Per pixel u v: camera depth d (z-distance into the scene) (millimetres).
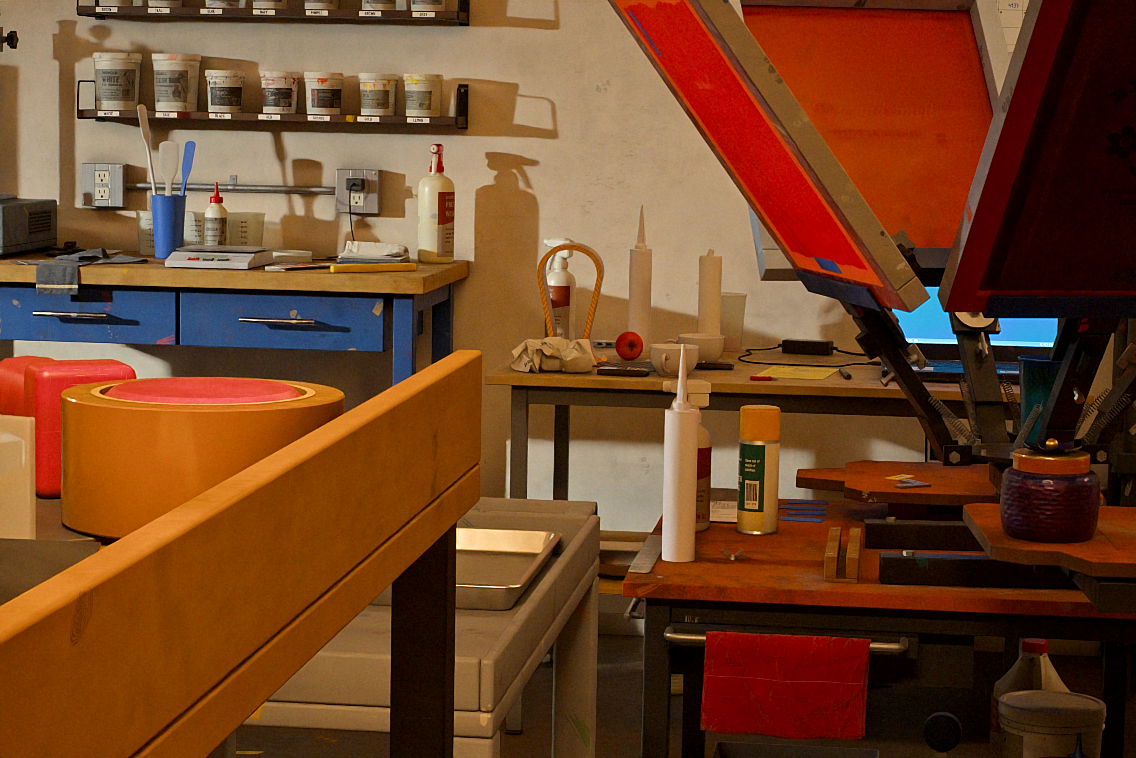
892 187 4364
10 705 541
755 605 3692
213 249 5812
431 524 1030
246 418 910
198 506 703
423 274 5711
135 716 632
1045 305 3680
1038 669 4246
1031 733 4043
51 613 566
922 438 6138
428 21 6179
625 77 6134
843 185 3600
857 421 6153
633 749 5185
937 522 4003
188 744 681
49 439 1002
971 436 3973
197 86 6192
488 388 6260
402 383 1007
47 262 5792
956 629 3658
